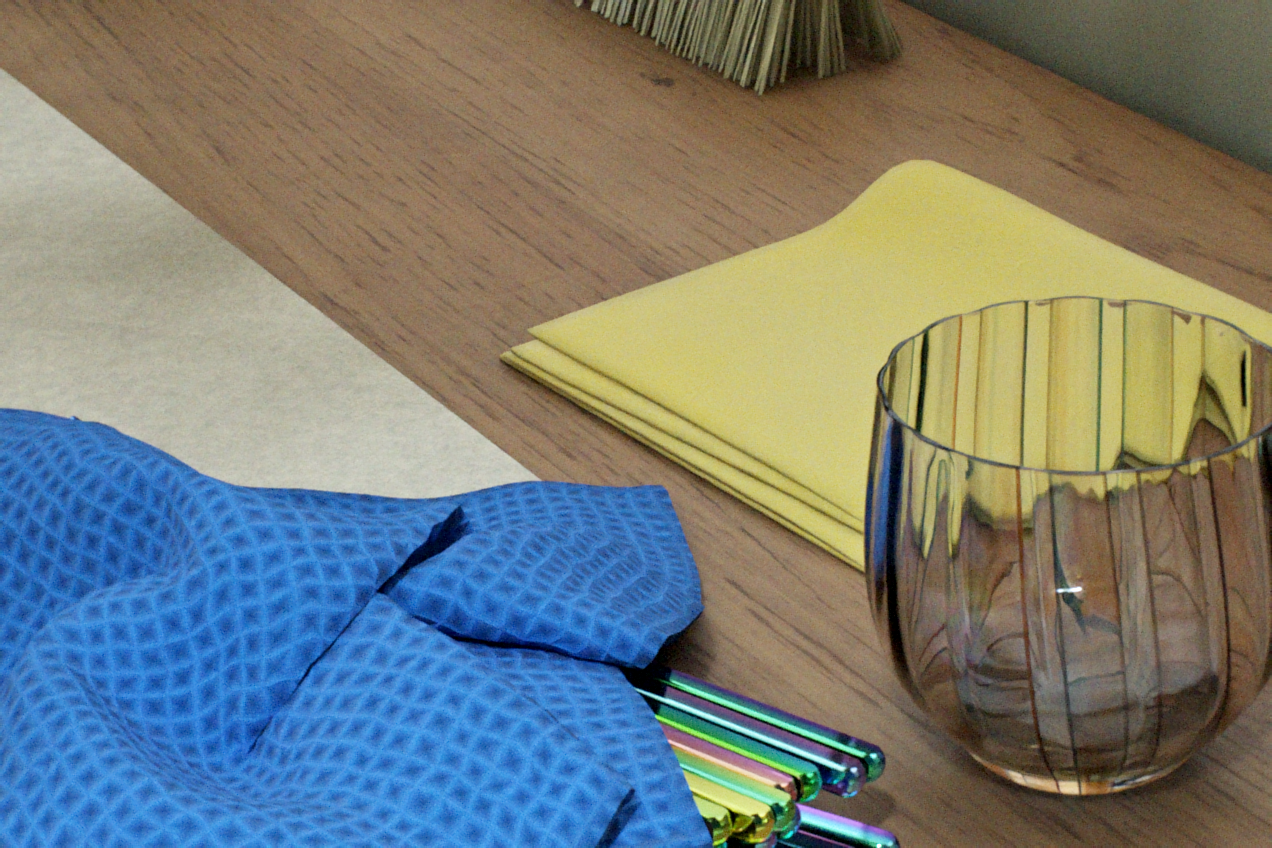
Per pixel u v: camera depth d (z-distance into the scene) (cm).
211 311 90.9
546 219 96.2
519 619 66.7
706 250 93.9
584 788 61.7
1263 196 95.6
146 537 68.4
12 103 105.1
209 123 103.8
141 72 107.9
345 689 64.1
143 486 68.3
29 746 62.8
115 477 68.7
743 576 77.7
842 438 81.8
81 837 61.1
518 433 84.5
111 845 60.7
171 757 64.1
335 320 90.8
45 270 93.7
